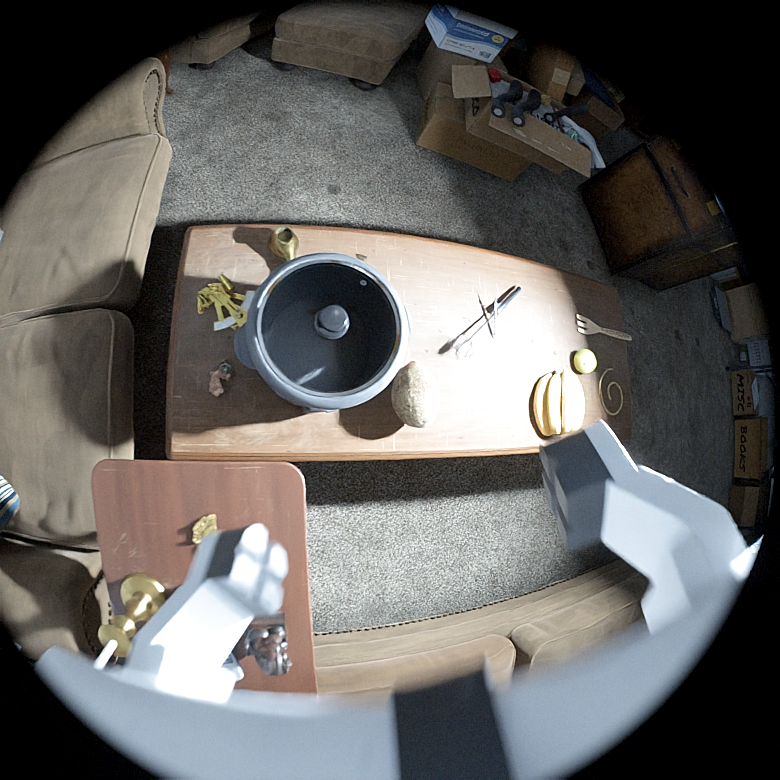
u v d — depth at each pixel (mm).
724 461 1890
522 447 935
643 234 1238
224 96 1166
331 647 977
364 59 1065
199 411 764
